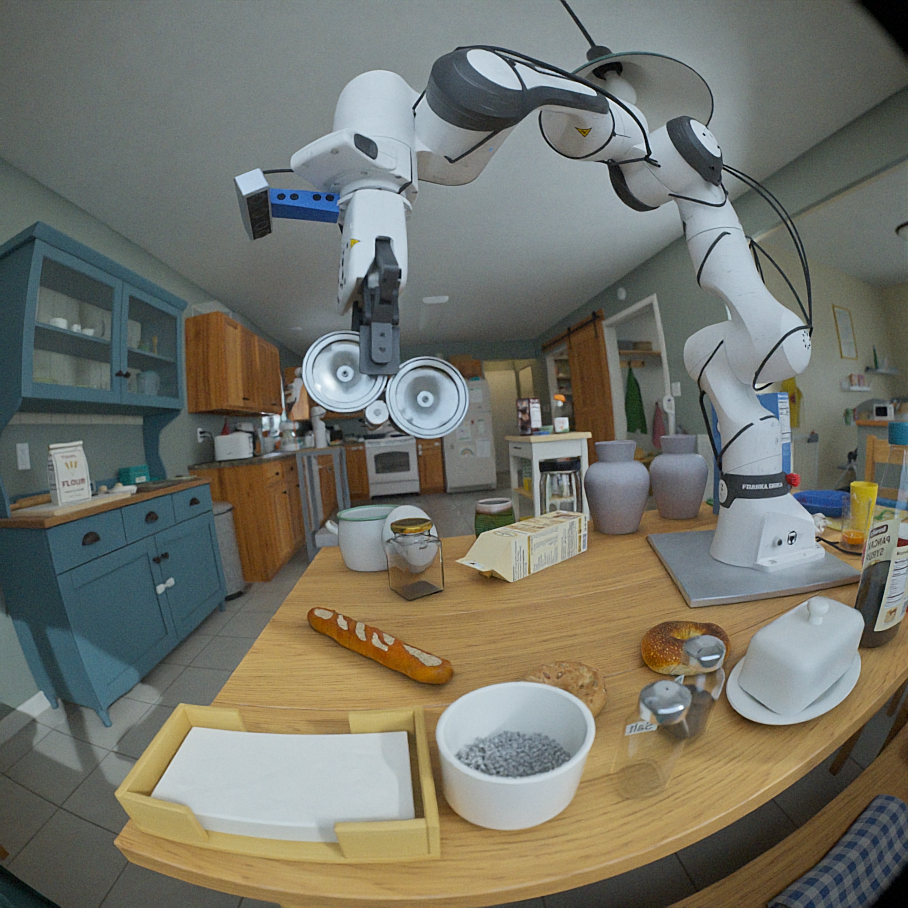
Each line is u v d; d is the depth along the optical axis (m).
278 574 2.945
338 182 0.307
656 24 0.557
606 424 4.193
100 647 1.115
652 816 0.144
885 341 1.916
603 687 0.275
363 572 0.729
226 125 1.208
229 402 2.857
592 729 0.184
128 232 1.841
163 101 0.944
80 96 0.725
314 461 4.299
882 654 0.142
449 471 5.936
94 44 0.523
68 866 0.387
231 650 1.760
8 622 0.996
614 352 3.955
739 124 0.907
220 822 0.164
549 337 5.732
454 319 5.036
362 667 0.404
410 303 4.243
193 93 0.957
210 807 0.170
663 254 2.579
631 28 0.622
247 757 0.224
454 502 5.322
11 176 0.886
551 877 0.124
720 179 0.355
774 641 0.194
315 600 0.608
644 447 4.417
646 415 4.386
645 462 4.299
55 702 1.063
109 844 0.521
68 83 0.632
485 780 0.164
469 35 0.825
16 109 0.599
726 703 0.216
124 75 0.728
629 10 0.539
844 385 2.013
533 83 0.239
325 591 0.645
